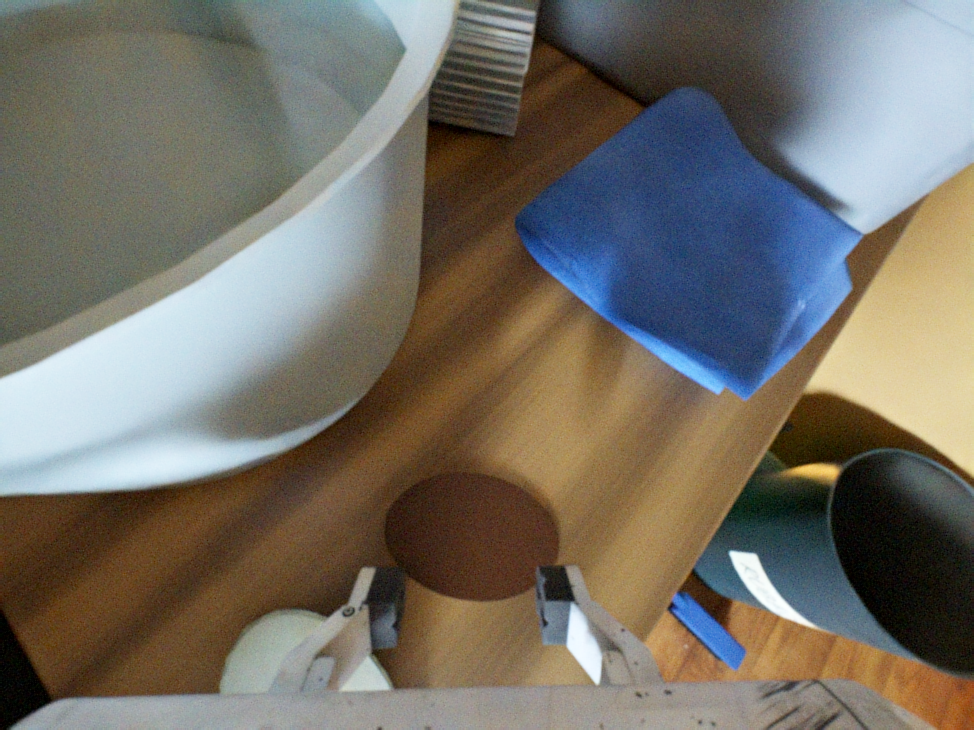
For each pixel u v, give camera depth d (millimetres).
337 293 97
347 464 169
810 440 758
